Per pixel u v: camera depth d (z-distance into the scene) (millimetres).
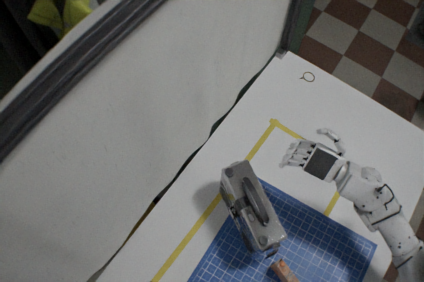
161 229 1093
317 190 1164
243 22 927
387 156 1226
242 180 978
